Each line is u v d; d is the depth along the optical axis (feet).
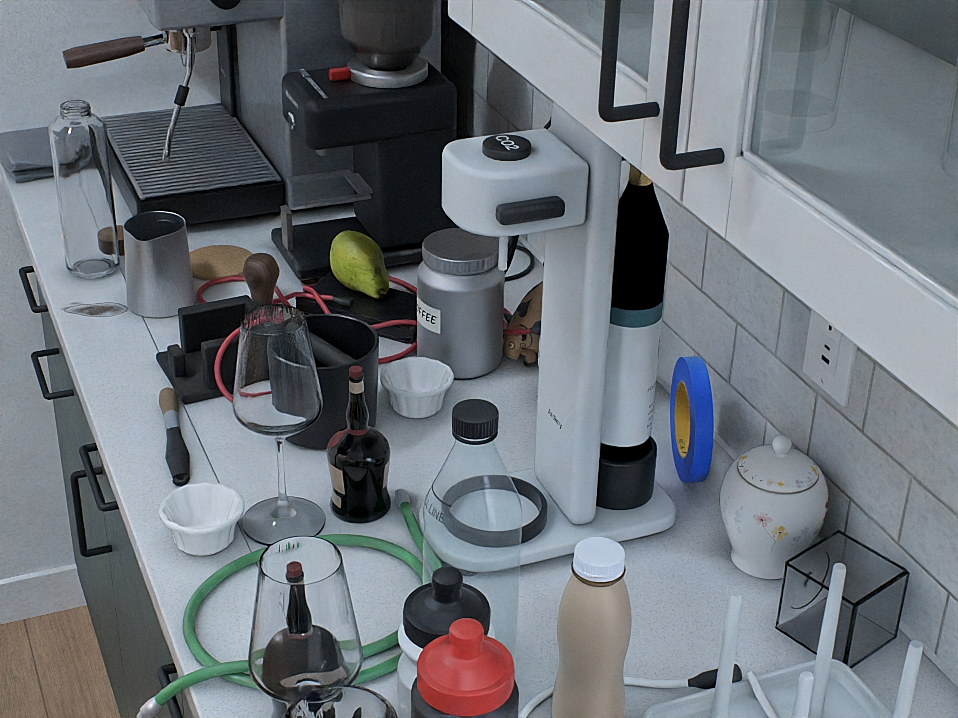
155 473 5.243
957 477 4.261
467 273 5.622
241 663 4.323
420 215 6.522
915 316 2.574
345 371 5.227
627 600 4.013
